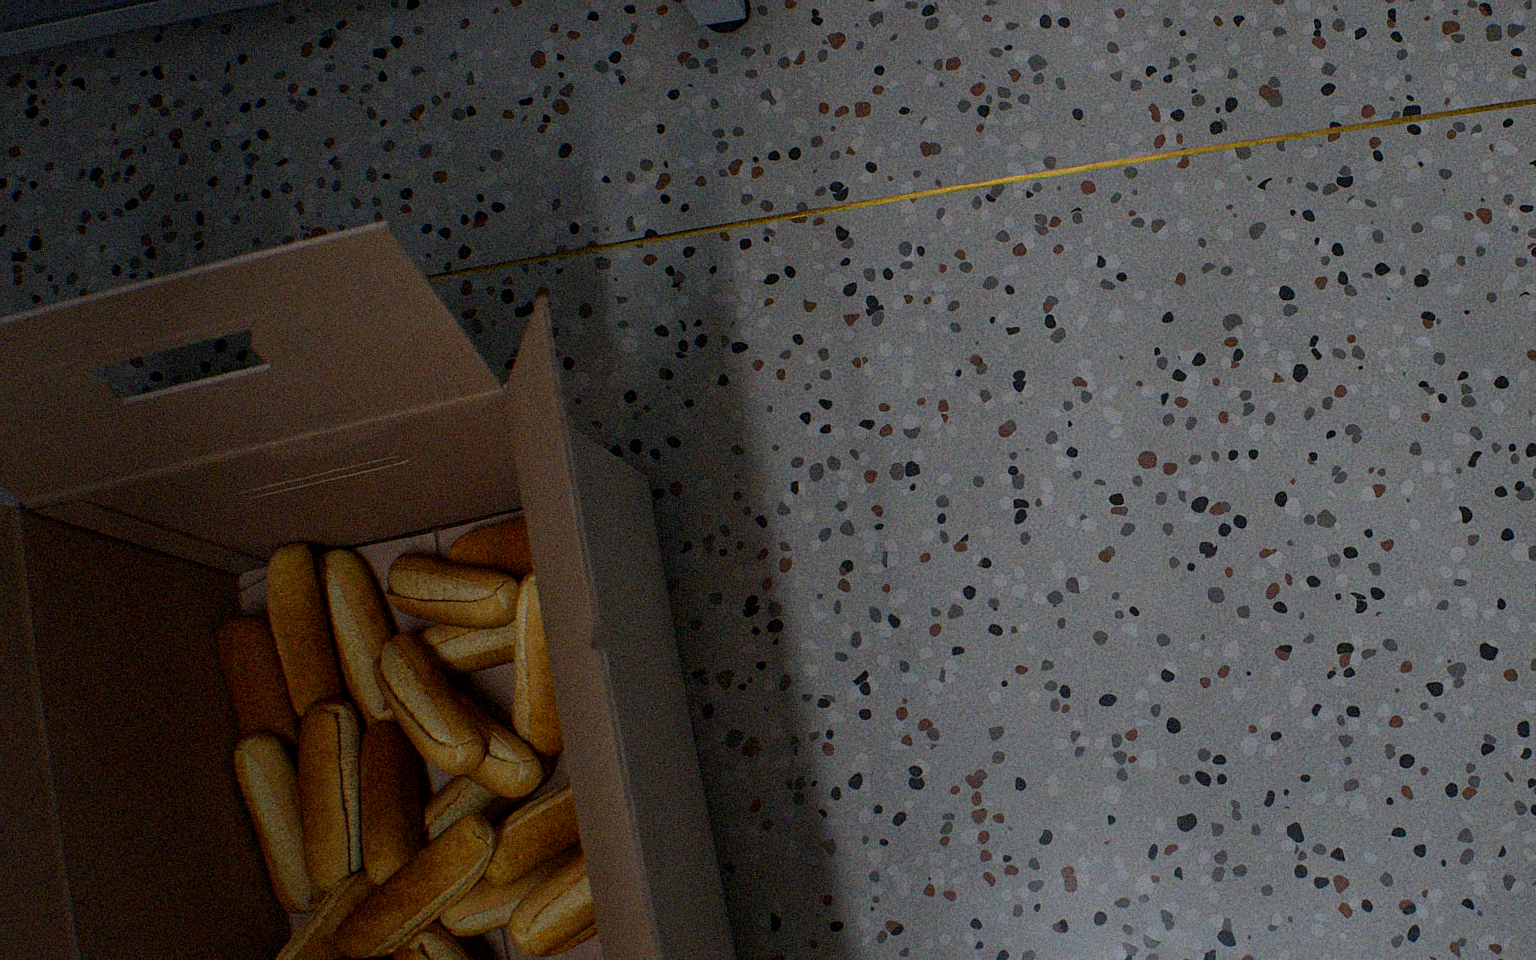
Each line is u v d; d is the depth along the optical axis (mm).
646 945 1044
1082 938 1494
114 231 1573
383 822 1416
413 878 1369
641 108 1587
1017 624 1528
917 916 1496
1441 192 1577
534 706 1429
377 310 1138
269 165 1580
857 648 1525
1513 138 1584
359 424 1232
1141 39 1595
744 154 1581
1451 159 1581
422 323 1158
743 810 1507
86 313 1079
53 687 1219
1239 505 1541
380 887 1376
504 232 1572
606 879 1128
